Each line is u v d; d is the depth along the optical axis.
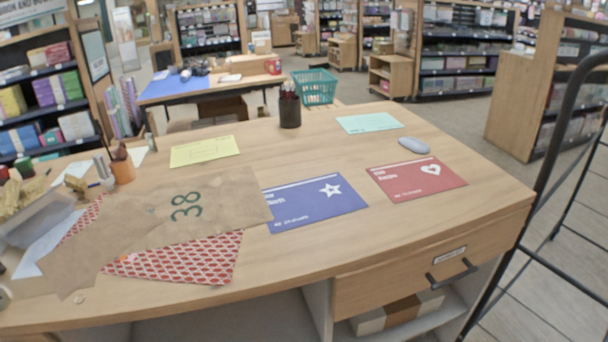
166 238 0.547
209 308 0.790
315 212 0.604
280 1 9.350
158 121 3.661
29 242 0.507
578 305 1.161
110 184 0.690
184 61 3.942
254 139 0.918
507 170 2.319
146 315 0.419
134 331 0.709
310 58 6.633
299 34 6.937
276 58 2.248
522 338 1.089
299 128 0.974
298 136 0.922
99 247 0.518
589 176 2.146
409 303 0.839
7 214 0.480
